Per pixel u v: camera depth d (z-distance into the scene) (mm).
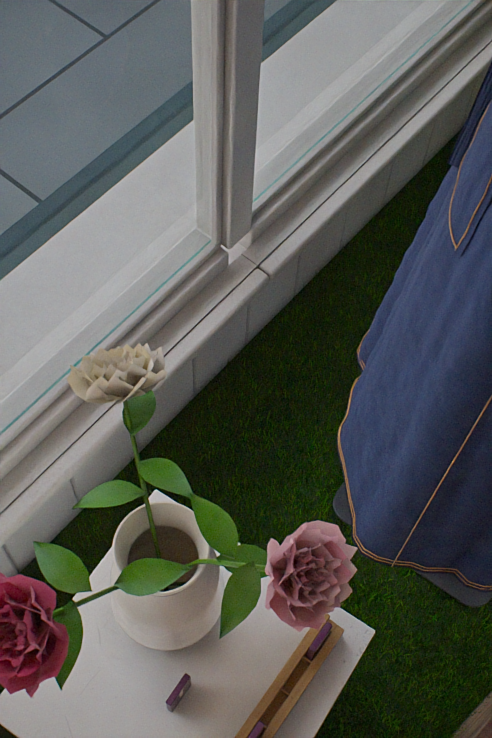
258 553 935
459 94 1757
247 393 1695
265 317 1736
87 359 946
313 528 830
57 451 1368
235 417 1672
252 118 1292
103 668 1156
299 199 1610
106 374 903
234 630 1186
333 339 1756
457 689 1461
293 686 1144
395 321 1040
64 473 1353
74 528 1561
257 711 1100
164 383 1440
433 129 1869
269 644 1180
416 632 1507
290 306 1788
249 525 1565
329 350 1746
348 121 1635
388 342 1065
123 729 1124
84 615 1186
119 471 1609
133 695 1143
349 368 1730
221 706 1142
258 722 1074
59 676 802
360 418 1179
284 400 1693
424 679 1474
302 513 1593
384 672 1476
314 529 805
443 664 1486
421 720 1444
